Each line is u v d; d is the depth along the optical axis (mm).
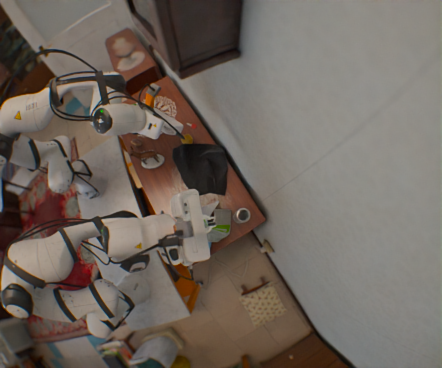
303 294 912
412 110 92
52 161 530
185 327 1221
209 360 1128
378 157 161
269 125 368
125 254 358
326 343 1014
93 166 848
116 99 440
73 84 339
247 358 1088
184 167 769
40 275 232
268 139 408
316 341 991
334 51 137
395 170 143
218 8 183
